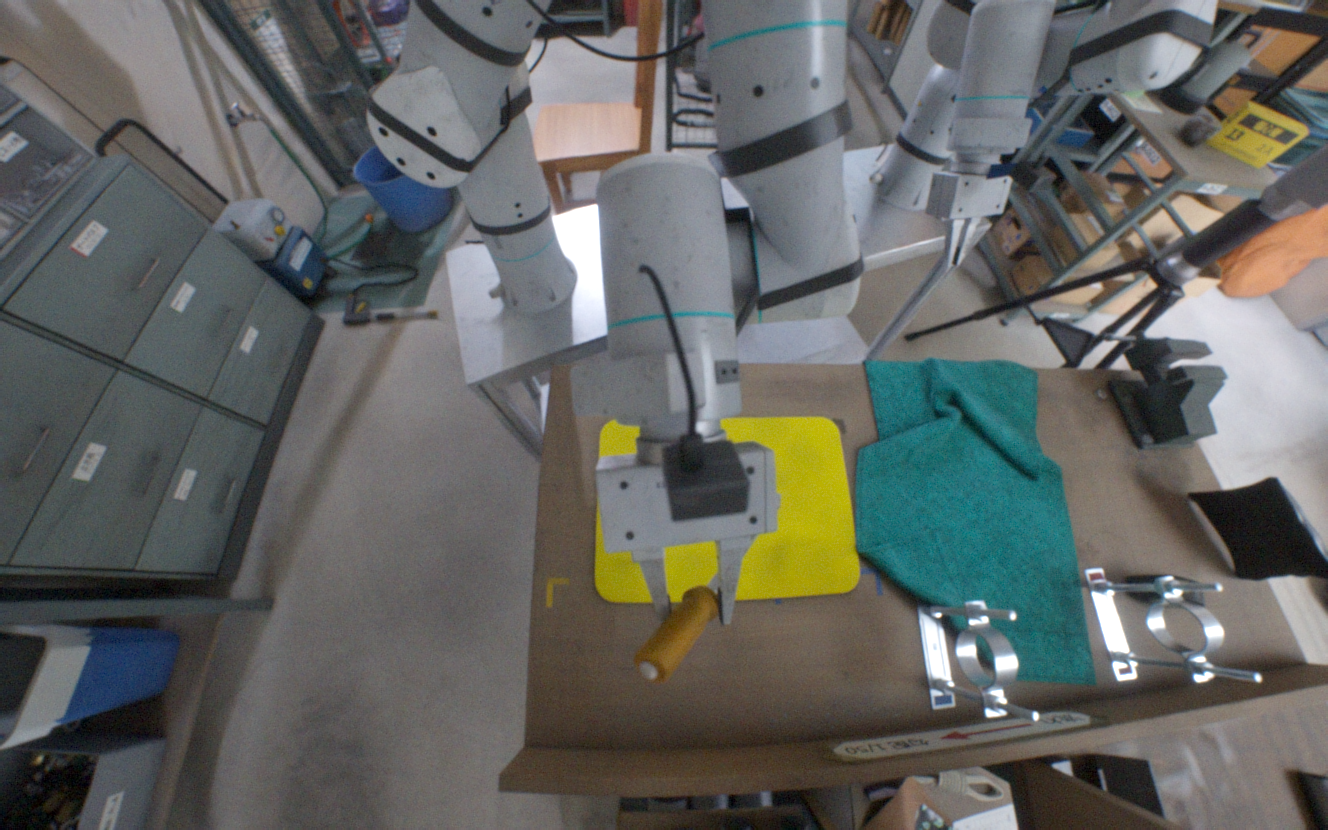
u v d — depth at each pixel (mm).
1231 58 948
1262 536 453
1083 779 394
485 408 1540
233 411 1293
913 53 2193
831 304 349
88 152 882
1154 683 441
